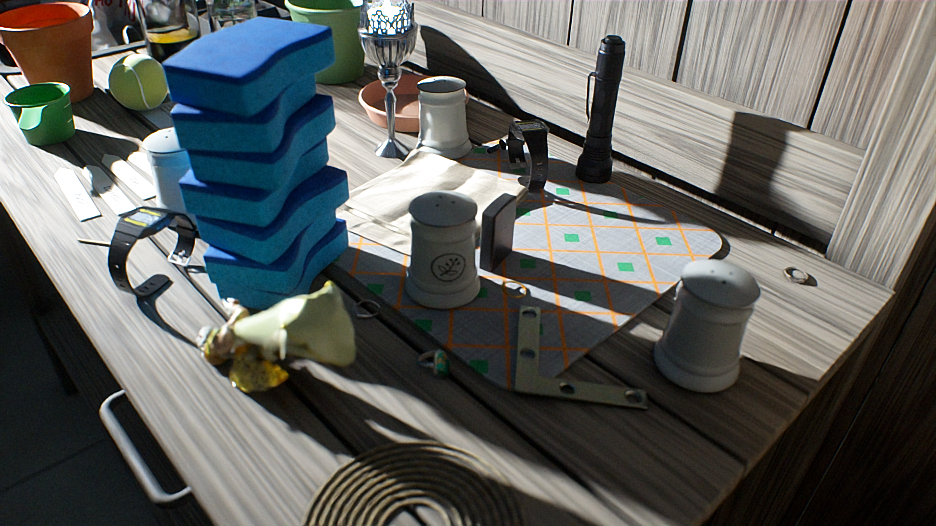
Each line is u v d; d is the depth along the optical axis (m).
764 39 0.639
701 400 0.451
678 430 0.430
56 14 0.826
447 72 0.907
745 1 0.639
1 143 0.728
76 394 1.563
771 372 0.478
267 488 0.387
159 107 0.813
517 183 0.677
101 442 1.456
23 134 0.723
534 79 0.796
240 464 0.399
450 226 0.474
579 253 0.581
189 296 0.525
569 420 0.435
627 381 0.466
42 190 0.649
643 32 0.736
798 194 0.609
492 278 0.549
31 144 0.728
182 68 0.411
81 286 0.530
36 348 1.681
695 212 0.648
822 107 0.624
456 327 0.500
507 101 0.844
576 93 0.757
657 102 0.683
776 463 0.726
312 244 0.529
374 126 0.783
